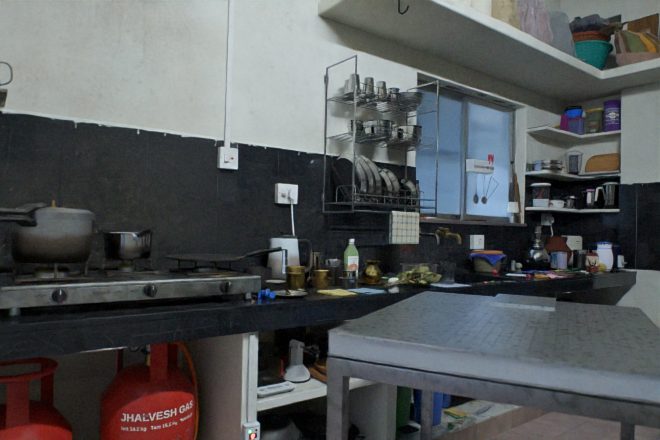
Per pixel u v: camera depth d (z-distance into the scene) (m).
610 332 1.195
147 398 1.518
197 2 2.052
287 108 2.330
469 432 2.268
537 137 3.689
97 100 1.817
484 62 3.051
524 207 3.592
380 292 1.937
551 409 0.922
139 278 1.487
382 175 2.444
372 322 1.266
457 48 2.829
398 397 2.116
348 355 1.117
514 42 2.711
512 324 1.278
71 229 1.368
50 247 1.331
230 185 2.149
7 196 1.642
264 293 1.694
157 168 1.954
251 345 1.569
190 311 1.430
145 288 1.409
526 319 1.356
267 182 2.262
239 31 2.172
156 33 1.948
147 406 1.504
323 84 2.458
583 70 3.150
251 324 1.555
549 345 1.046
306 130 2.397
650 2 3.358
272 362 1.999
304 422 2.246
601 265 3.171
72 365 1.770
